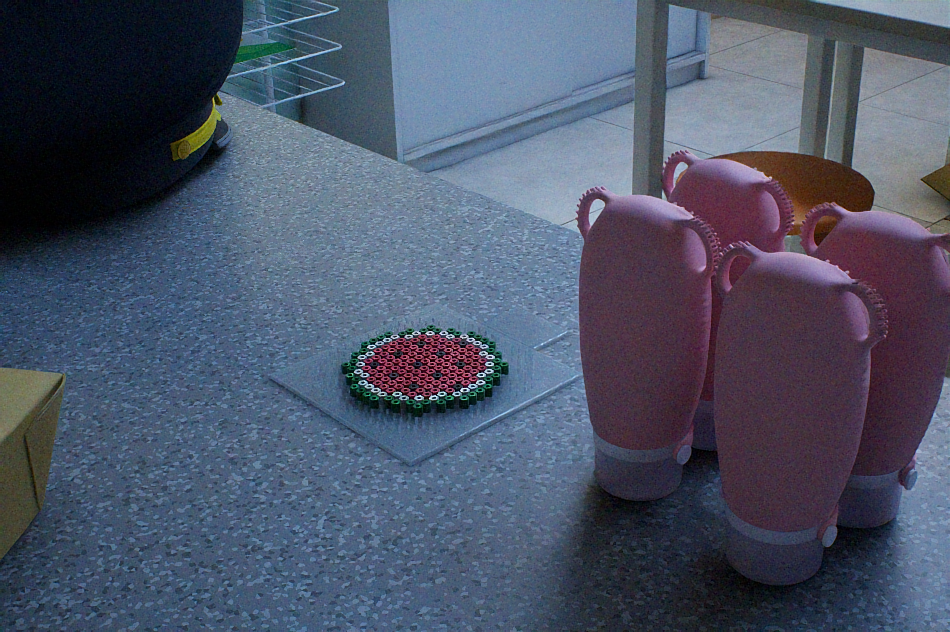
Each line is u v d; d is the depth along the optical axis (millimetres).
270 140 962
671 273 499
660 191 2319
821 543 525
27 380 537
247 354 678
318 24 3298
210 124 889
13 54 823
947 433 593
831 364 450
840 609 490
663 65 2211
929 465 571
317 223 825
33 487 544
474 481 571
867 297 441
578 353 668
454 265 764
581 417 614
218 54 826
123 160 823
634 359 521
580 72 3638
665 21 2177
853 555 518
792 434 468
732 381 481
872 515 541
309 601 504
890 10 1820
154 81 801
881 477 518
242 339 692
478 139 3431
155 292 745
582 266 531
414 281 747
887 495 532
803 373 456
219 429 614
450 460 586
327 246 793
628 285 510
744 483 489
